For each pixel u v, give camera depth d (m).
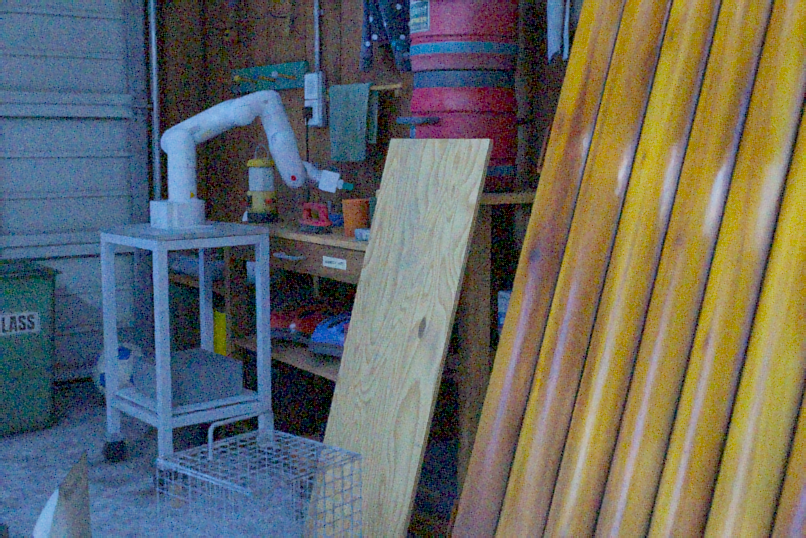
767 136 1.565
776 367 1.463
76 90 3.963
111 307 3.031
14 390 3.365
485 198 2.281
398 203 2.449
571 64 1.962
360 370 2.439
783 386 1.451
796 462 1.411
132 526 2.582
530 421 1.824
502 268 2.777
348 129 3.229
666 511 1.552
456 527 1.918
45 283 3.376
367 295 2.477
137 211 4.119
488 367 2.345
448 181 2.308
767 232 1.539
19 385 3.373
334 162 3.483
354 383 2.448
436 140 2.376
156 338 2.785
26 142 3.875
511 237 2.762
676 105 1.727
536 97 2.642
